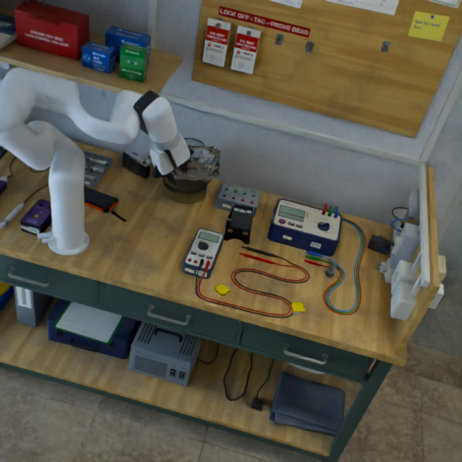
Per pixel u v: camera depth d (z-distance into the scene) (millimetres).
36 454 2268
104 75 1860
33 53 1886
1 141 1587
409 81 1931
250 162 2278
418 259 1778
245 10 1901
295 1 1849
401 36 1848
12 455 2252
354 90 1990
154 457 2330
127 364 2386
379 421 2619
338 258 2068
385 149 2118
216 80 2077
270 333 1883
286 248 2063
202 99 2150
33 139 1618
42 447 2291
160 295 1831
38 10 1856
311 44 1921
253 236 2081
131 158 2212
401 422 2634
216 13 1928
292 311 1842
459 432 2648
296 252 2056
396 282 1821
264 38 1945
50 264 1849
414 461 2504
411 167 2141
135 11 1997
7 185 2056
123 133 1440
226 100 2131
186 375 2291
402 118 2017
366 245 2146
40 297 2404
